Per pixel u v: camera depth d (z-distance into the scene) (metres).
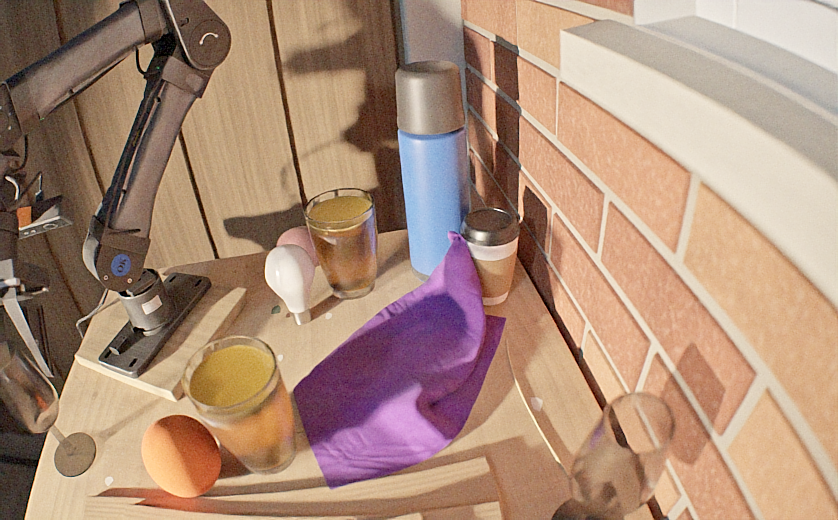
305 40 0.783
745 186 0.181
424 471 0.400
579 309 0.511
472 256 0.547
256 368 0.383
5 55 0.659
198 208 0.901
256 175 0.886
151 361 0.519
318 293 0.636
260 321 0.598
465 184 0.572
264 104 0.820
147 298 0.529
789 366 0.195
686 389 0.310
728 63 0.220
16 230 0.368
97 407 0.477
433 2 0.744
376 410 0.464
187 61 0.484
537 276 0.626
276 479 0.407
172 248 0.936
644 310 0.364
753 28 0.244
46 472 0.388
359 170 0.913
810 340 0.178
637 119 0.267
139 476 0.401
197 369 0.384
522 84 0.562
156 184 0.509
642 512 0.334
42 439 1.178
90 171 0.818
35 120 0.366
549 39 0.455
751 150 0.172
